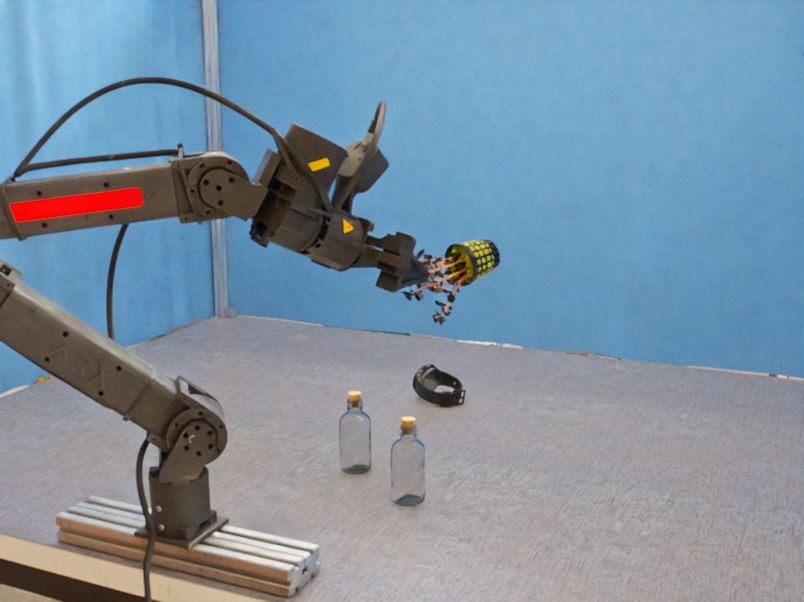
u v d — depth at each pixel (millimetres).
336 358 1801
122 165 1818
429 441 1403
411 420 1185
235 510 1187
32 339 966
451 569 1046
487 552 1082
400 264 1025
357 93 1898
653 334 1757
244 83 1996
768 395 1586
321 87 1935
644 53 1675
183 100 1969
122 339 1864
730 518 1157
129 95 1823
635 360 1778
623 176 1734
